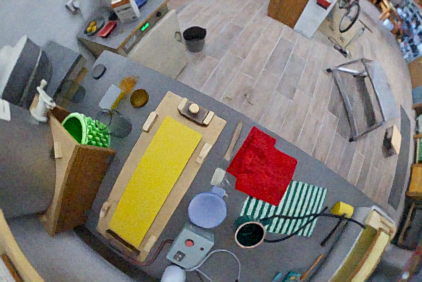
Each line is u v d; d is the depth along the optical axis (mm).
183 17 1573
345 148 1328
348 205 411
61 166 280
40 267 142
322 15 1091
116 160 478
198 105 465
